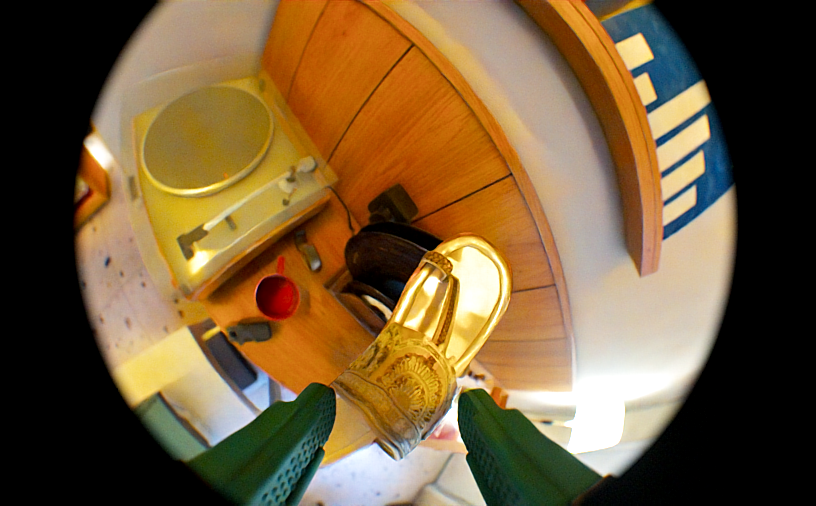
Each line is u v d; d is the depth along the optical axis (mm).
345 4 177
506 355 504
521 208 253
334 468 473
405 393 51
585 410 318
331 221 451
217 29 146
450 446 374
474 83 208
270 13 221
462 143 251
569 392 447
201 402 118
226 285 242
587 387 390
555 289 282
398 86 246
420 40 181
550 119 179
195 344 181
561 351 351
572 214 223
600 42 55
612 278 211
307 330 321
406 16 180
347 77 275
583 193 198
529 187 225
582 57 85
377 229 299
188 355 155
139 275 279
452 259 142
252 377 445
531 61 148
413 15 175
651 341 152
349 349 362
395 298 341
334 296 381
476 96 198
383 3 160
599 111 121
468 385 553
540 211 231
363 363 70
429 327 117
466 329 117
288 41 271
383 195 332
